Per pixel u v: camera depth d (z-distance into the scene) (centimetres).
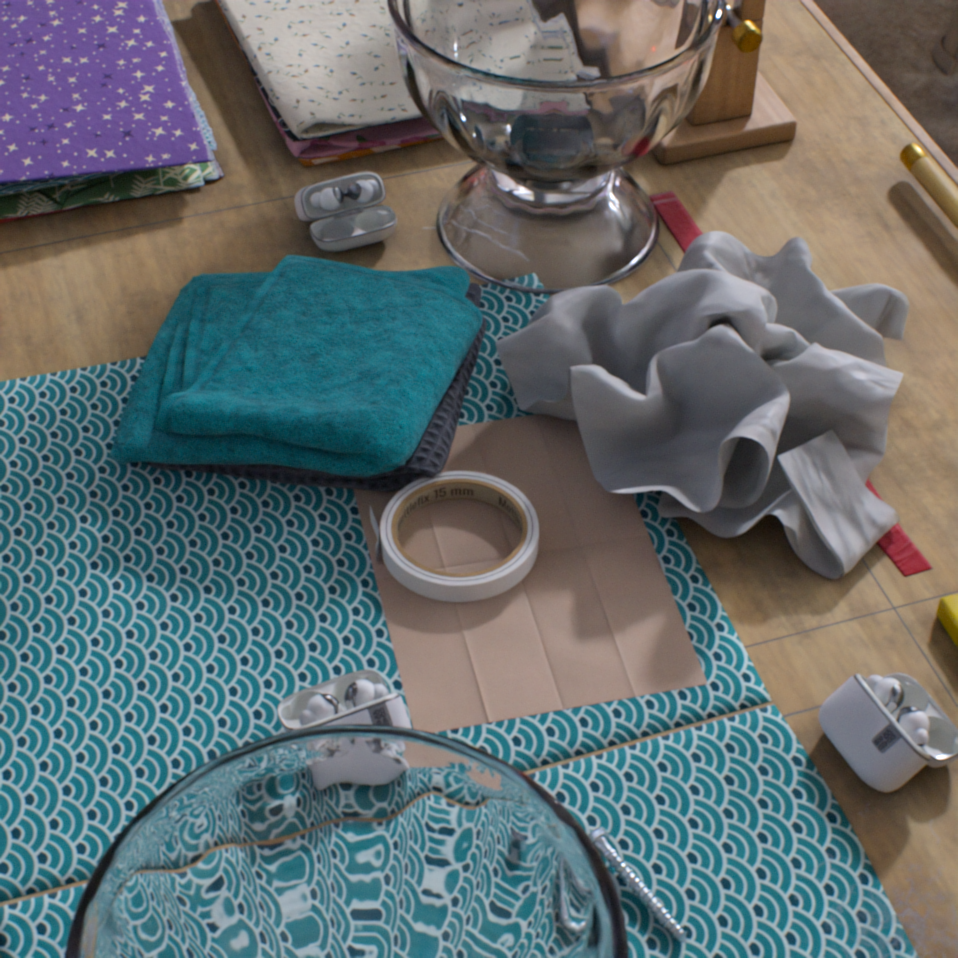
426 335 123.0
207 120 148.2
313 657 110.1
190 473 120.7
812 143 146.2
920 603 113.2
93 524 117.5
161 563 115.3
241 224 138.9
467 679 108.9
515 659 110.0
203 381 120.5
